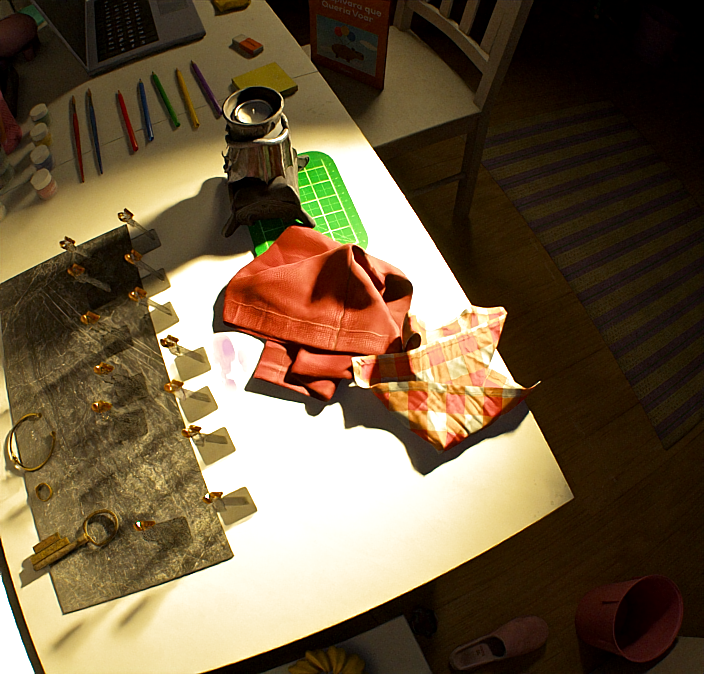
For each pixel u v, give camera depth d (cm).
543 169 164.3
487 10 208.4
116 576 45.9
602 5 206.5
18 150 69.5
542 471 51.4
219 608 45.4
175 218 63.3
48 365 54.8
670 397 132.3
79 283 59.2
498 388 52.6
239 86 72.4
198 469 50.8
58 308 57.8
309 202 64.1
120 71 76.7
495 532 48.9
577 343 138.9
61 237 62.3
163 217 63.4
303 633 44.7
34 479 49.4
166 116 71.3
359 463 51.7
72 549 46.0
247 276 58.0
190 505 49.3
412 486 50.8
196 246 61.6
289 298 57.3
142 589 45.7
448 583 113.3
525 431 53.1
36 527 47.4
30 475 49.5
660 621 92.6
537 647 102.7
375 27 98.7
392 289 59.4
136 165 67.2
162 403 53.5
